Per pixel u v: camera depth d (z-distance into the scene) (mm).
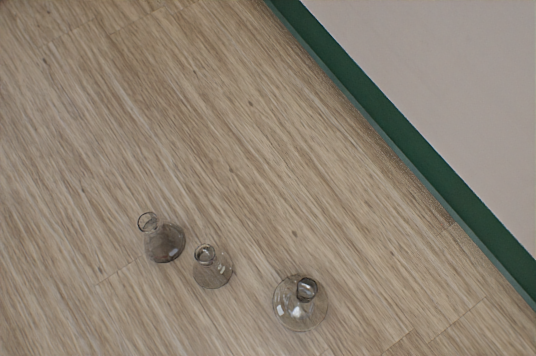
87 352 886
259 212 979
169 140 1038
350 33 942
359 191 995
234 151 1028
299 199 989
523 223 812
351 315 907
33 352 886
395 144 1023
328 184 1000
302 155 1024
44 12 1160
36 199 991
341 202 986
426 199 988
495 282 928
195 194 994
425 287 925
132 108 1066
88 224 972
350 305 913
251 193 994
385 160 1019
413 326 899
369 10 847
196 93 1079
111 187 1000
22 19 1153
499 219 865
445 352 883
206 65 1105
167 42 1128
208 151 1028
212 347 887
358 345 888
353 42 951
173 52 1118
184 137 1040
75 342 892
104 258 947
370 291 922
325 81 1089
